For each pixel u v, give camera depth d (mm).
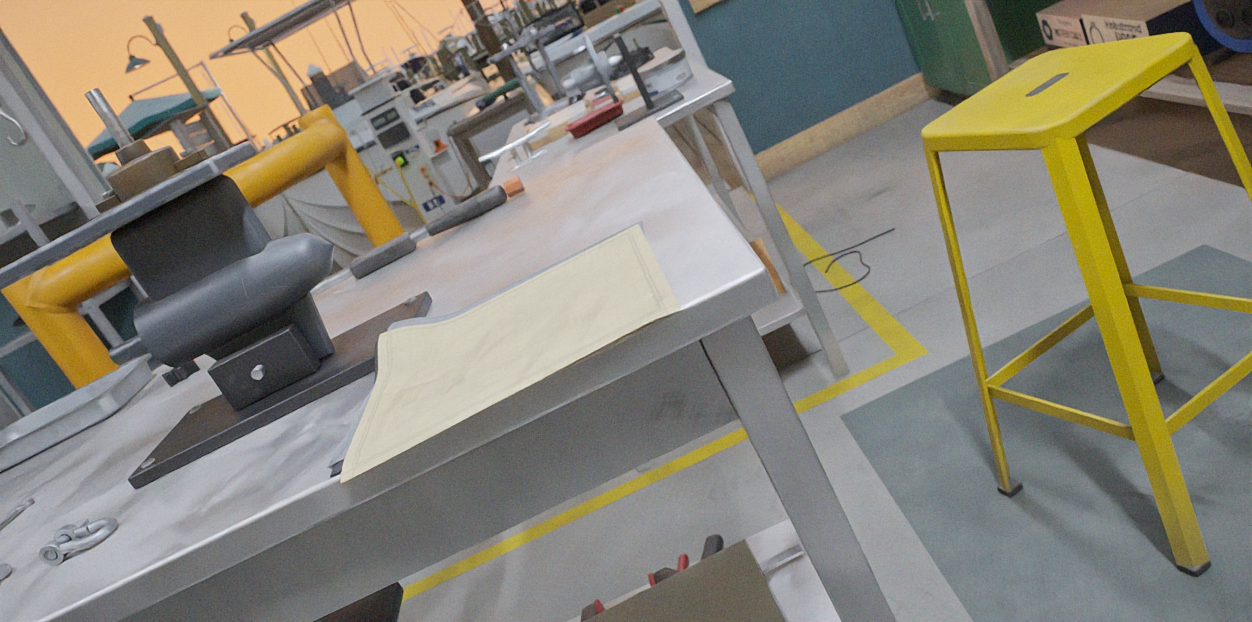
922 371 2139
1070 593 1396
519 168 2355
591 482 635
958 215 2821
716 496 2080
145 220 778
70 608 614
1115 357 1261
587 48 2073
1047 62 1415
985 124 1299
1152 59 1217
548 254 854
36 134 3804
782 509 1922
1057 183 1210
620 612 1137
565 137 2465
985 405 1577
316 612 654
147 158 757
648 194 879
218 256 789
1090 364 1867
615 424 622
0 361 4181
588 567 2069
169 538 641
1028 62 1461
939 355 2165
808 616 1227
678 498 2147
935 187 1432
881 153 3709
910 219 2969
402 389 682
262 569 640
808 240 3229
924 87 4037
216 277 791
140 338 795
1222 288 1885
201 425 838
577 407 617
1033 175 2823
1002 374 1582
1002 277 2353
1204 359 1720
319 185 7741
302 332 827
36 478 1047
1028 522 1565
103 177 4074
